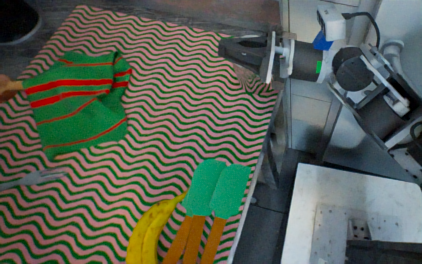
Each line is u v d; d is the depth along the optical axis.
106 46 0.574
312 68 0.383
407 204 0.841
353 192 0.855
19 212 0.428
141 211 0.431
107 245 0.408
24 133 0.485
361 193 0.854
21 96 0.518
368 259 0.534
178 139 0.484
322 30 0.372
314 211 0.828
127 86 0.531
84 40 0.580
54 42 0.577
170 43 0.580
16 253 0.403
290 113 1.007
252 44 0.404
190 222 0.404
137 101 0.517
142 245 0.378
